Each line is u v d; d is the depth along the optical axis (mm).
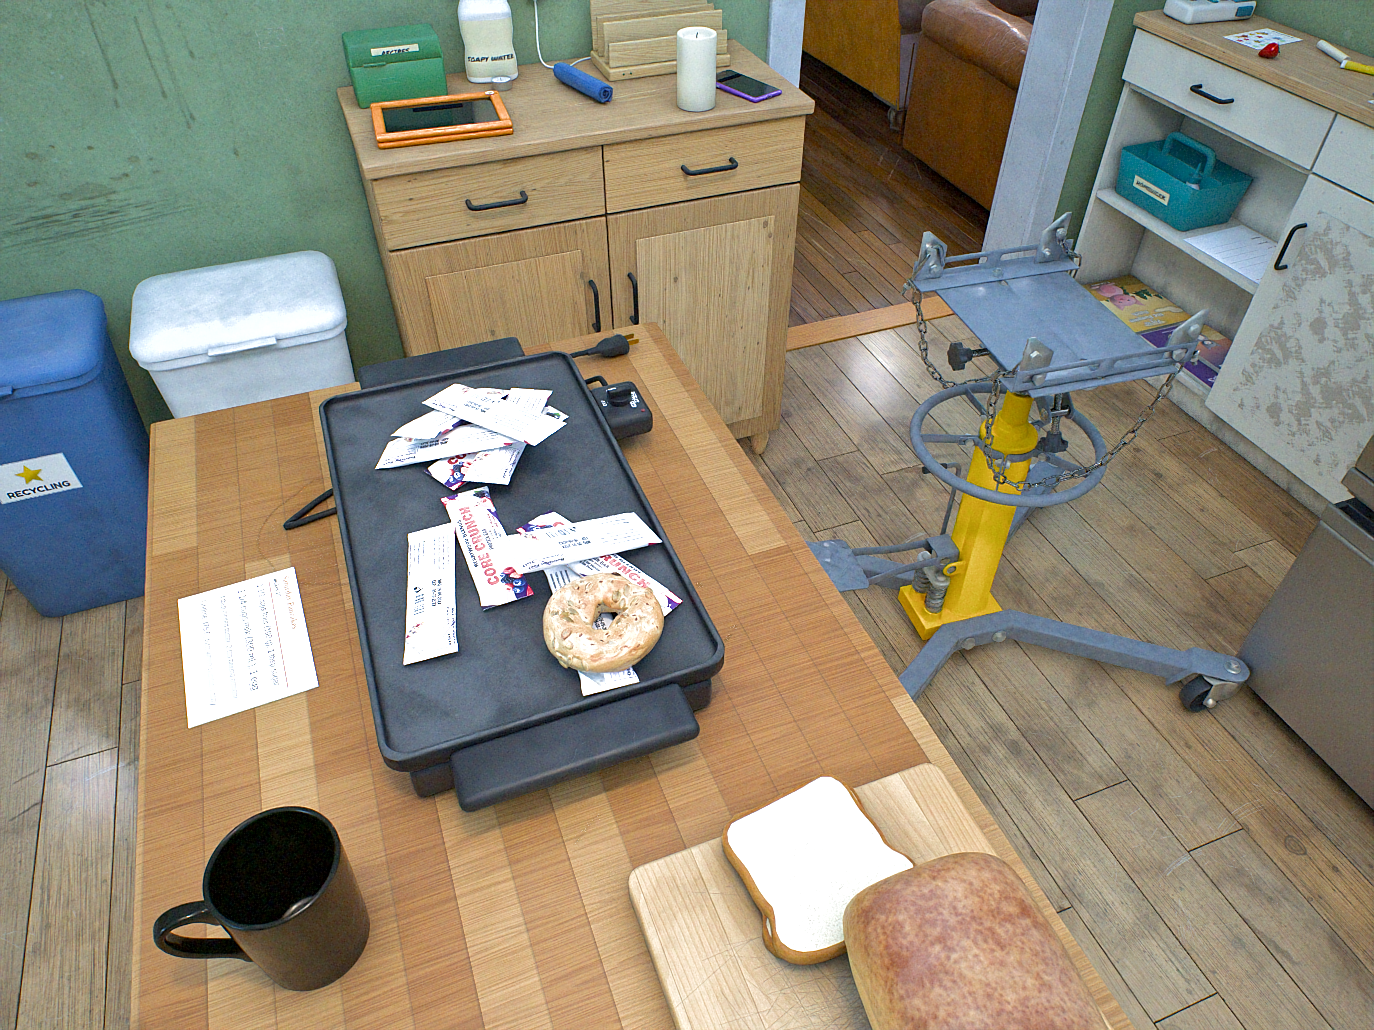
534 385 1033
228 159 1888
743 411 2293
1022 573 2163
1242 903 1607
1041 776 1783
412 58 1762
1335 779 1779
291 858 639
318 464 1016
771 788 736
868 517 2296
